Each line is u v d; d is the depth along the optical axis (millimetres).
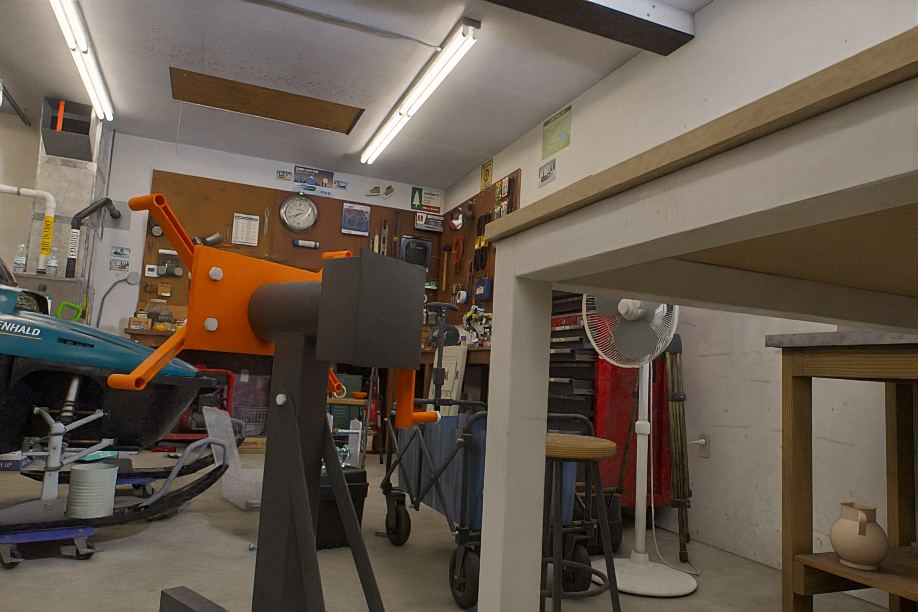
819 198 337
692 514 3033
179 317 5653
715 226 405
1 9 3688
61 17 3550
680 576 2278
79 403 2599
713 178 407
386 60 4036
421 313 1040
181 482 3712
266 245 5995
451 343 5279
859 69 311
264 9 3536
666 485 3130
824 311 836
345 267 929
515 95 4429
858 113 320
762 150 373
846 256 679
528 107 4611
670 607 2049
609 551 1682
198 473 4046
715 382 2975
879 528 1753
